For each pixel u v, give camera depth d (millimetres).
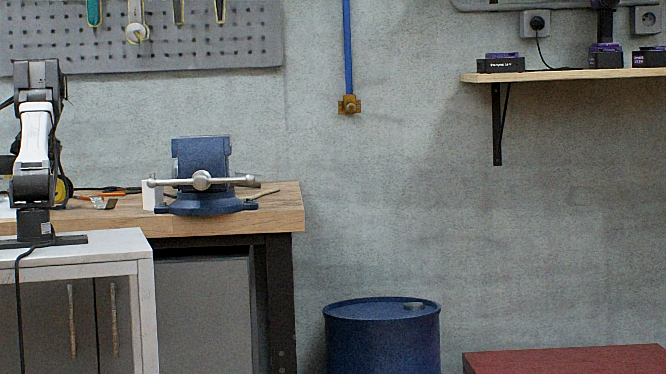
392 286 3488
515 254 3496
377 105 3436
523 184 3478
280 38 3388
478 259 3493
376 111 3438
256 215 2753
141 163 3421
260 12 3379
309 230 3461
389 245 3476
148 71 3397
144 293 2253
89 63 3370
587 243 3503
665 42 3457
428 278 3491
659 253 3516
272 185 3333
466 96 3445
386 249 3477
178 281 2793
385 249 3477
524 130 3463
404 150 3452
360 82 3428
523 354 3421
